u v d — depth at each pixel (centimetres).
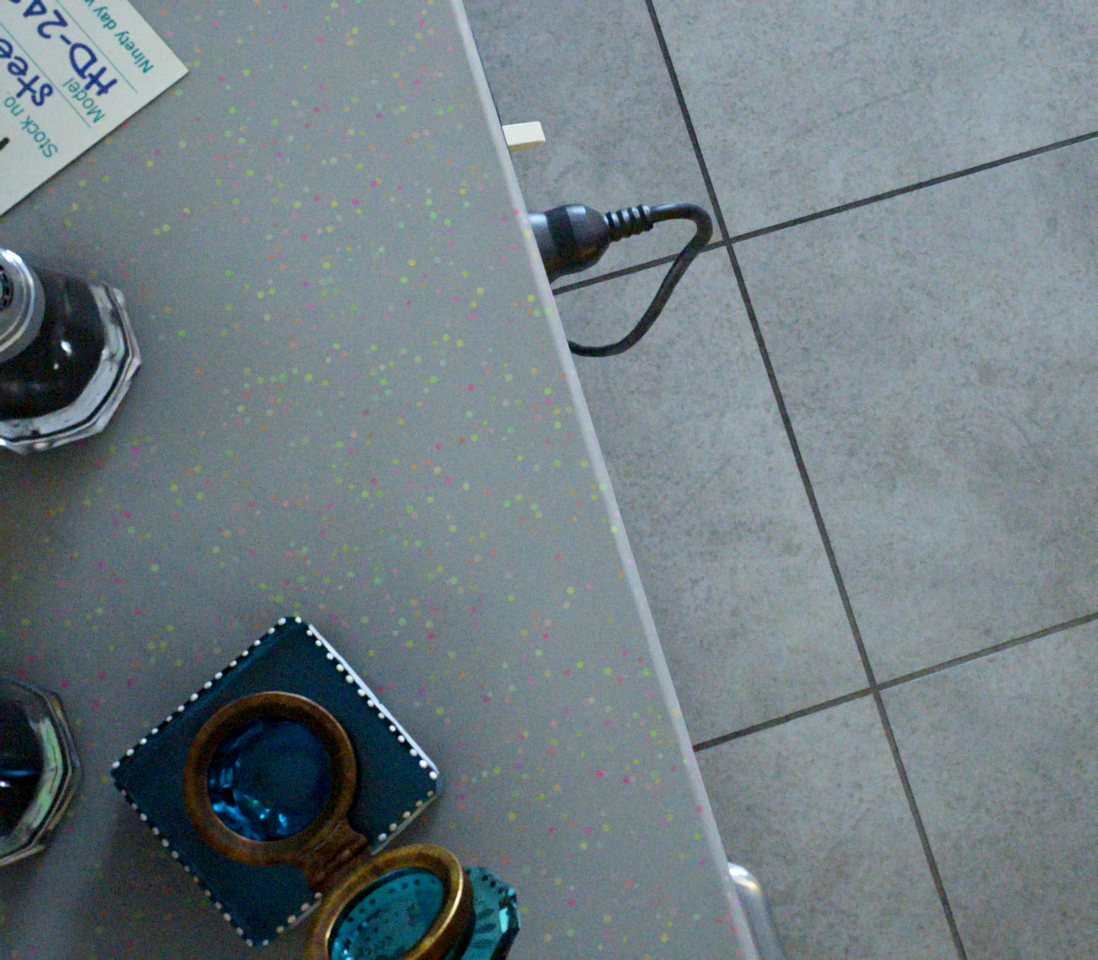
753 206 155.9
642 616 57.6
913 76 159.5
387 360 58.7
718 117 157.3
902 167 157.7
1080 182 158.6
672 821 56.3
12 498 56.9
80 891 54.6
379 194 59.8
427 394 58.6
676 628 147.9
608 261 153.9
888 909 144.5
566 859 55.9
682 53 158.3
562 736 56.6
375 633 56.9
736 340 153.3
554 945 55.3
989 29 161.0
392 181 59.9
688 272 154.2
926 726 147.8
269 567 57.0
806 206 156.3
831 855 145.1
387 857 50.4
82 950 54.3
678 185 155.8
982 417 153.5
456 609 57.2
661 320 153.2
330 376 58.4
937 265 156.0
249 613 56.7
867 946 143.8
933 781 146.9
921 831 146.0
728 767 145.9
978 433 153.2
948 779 147.0
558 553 57.8
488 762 56.3
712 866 56.2
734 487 150.7
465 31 61.3
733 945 55.7
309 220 59.5
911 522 151.2
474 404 58.6
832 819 145.7
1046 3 161.9
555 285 153.1
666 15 158.9
